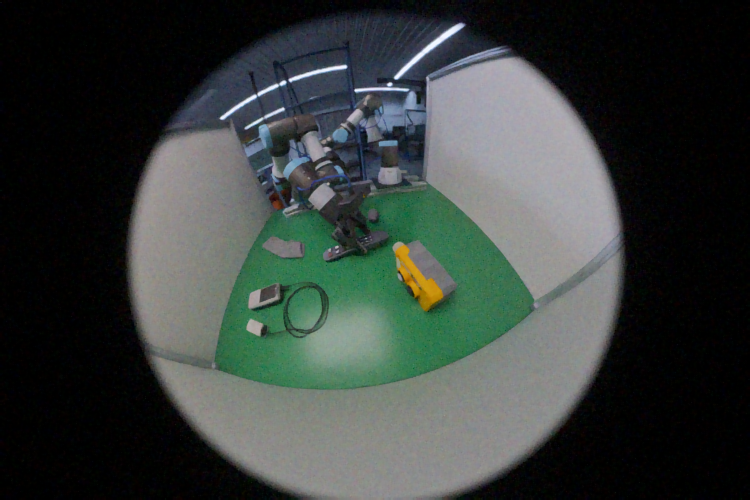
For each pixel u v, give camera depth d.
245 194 0.442
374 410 0.087
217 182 0.271
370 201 0.589
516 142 0.166
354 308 0.288
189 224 0.179
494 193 0.311
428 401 0.082
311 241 0.449
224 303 0.291
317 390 0.171
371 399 0.119
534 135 0.111
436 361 0.201
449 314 0.256
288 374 0.194
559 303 0.108
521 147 0.160
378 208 0.541
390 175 0.568
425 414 0.062
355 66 2.243
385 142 0.456
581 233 0.085
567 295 0.102
